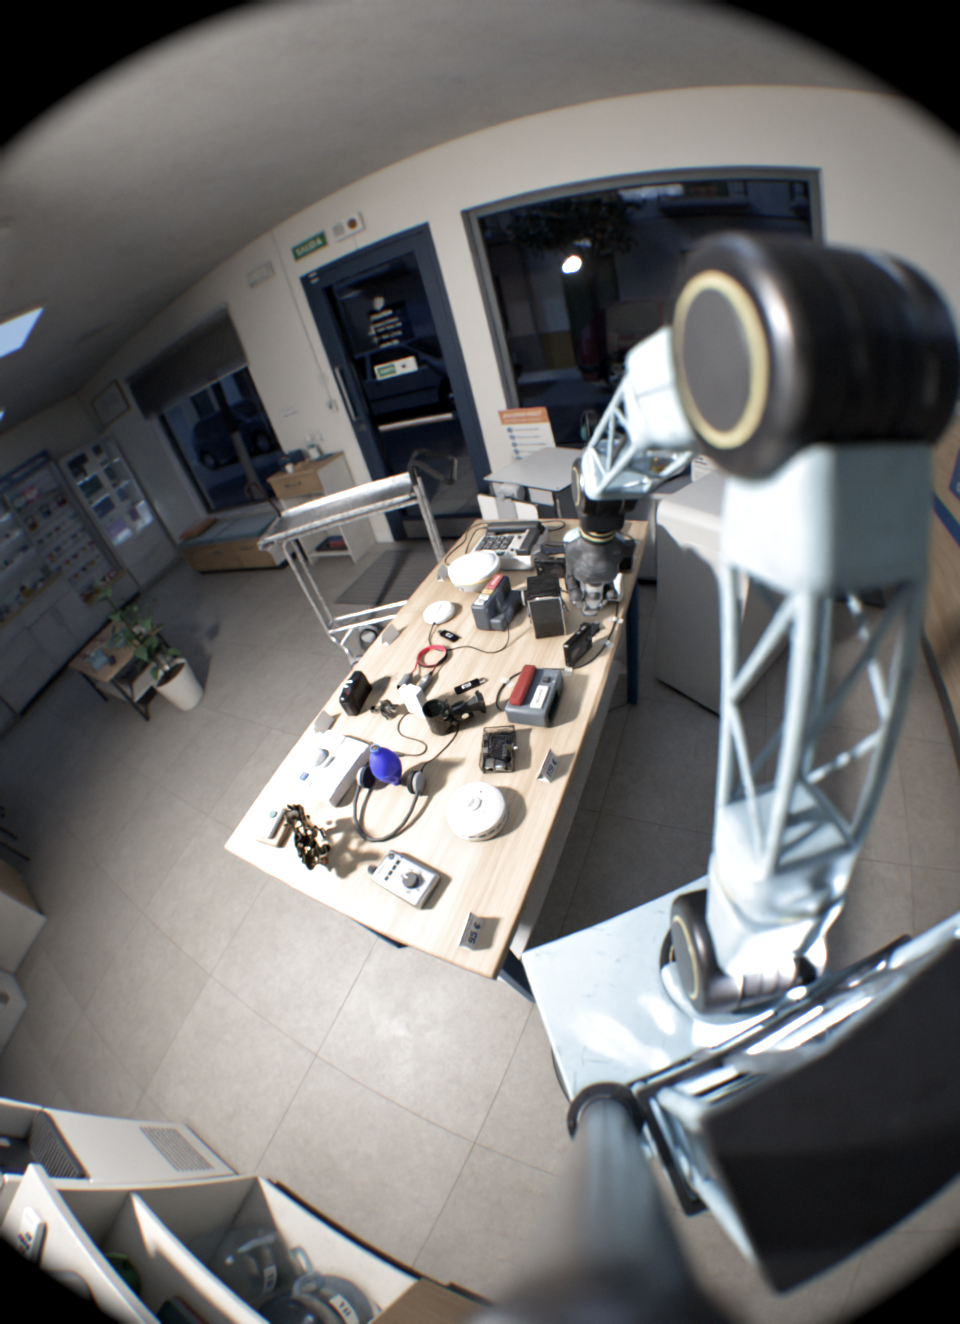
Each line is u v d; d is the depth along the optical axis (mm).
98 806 2298
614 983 492
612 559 706
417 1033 1237
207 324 2626
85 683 3565
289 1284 588
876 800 232
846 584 165
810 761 309
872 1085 133
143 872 1883
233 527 3982
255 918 1627
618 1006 471
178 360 2937
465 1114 1032
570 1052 444
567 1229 71
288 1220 745
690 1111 189
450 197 1659
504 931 664
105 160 590
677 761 1740
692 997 383
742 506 198
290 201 1643
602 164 1330
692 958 374
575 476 582
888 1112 120
